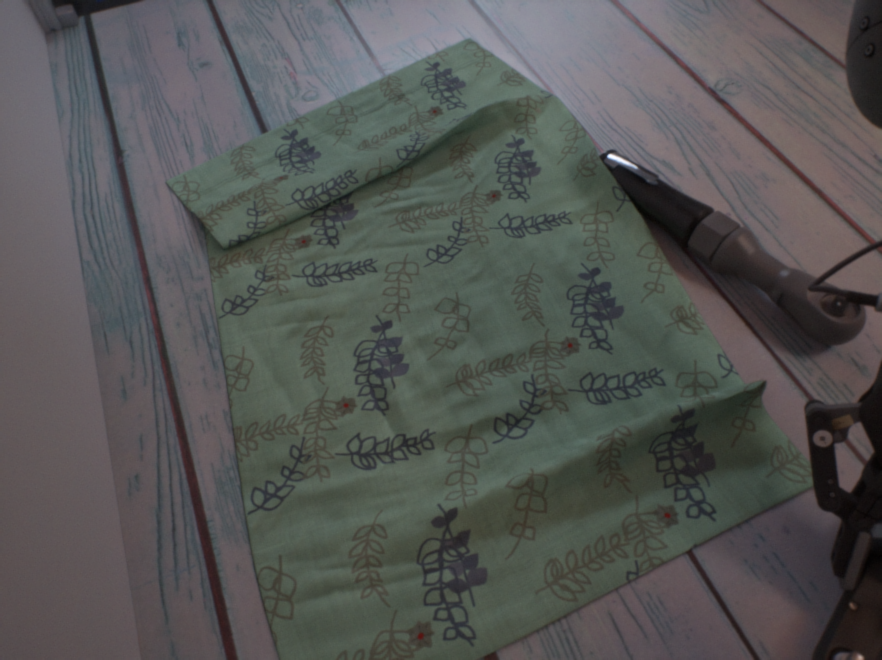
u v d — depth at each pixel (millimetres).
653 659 427
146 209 677
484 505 474
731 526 469
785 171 657
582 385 536
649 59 766
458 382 544
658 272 594
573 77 756
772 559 456
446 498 484
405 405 535
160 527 493
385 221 647
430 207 654
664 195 601
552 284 593
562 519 477
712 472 490
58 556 376
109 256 645
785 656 423
